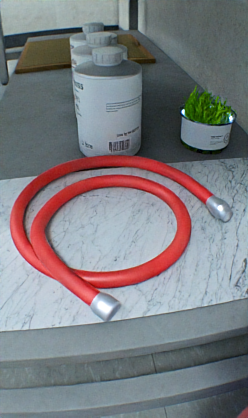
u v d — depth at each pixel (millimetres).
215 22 758
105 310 310
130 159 521
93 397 319
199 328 317
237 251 393
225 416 429
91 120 505
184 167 533
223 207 424
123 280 347
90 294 320
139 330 318
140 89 501
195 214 446
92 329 319
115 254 394
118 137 519
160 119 671
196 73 951
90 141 531
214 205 429
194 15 879
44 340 309
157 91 794
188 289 353
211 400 452
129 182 480
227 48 727
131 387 328
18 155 572
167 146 586
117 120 501
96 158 525
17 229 402
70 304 341
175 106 723
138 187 480
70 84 844
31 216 447
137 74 477
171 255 369
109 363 509
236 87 722
